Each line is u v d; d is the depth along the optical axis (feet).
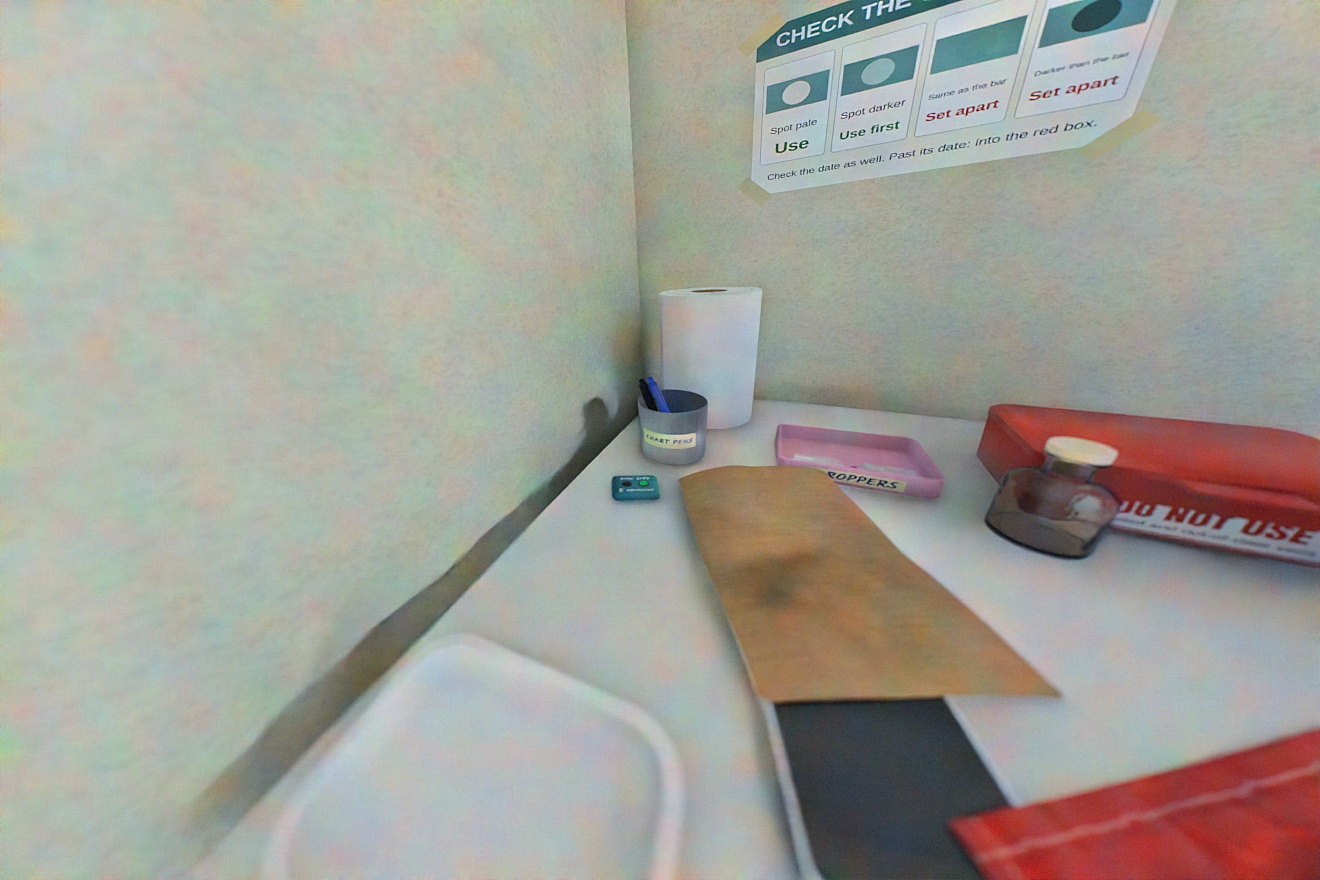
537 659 0.682
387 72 0.696
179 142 0.477
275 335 0.589
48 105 0.393
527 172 1.071
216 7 0.493
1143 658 0.618
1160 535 0.832
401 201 0.748
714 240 1.675
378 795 0.513
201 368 0.519
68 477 0.431
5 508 0.397
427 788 0.517
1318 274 1.019
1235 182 1.018
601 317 1.590
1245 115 0.970
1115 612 0.694
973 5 1.088
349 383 0.698
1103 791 0.472
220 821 0.597
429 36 0.761
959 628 0.650
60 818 0.453
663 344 1.546
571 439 1.477
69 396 0.425
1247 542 0.771
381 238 0.720
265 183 0.557
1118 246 1.157
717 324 1.345
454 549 0.983
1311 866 0.407
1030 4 1.044
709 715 0.581
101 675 0.469
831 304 1.572
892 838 0.435
